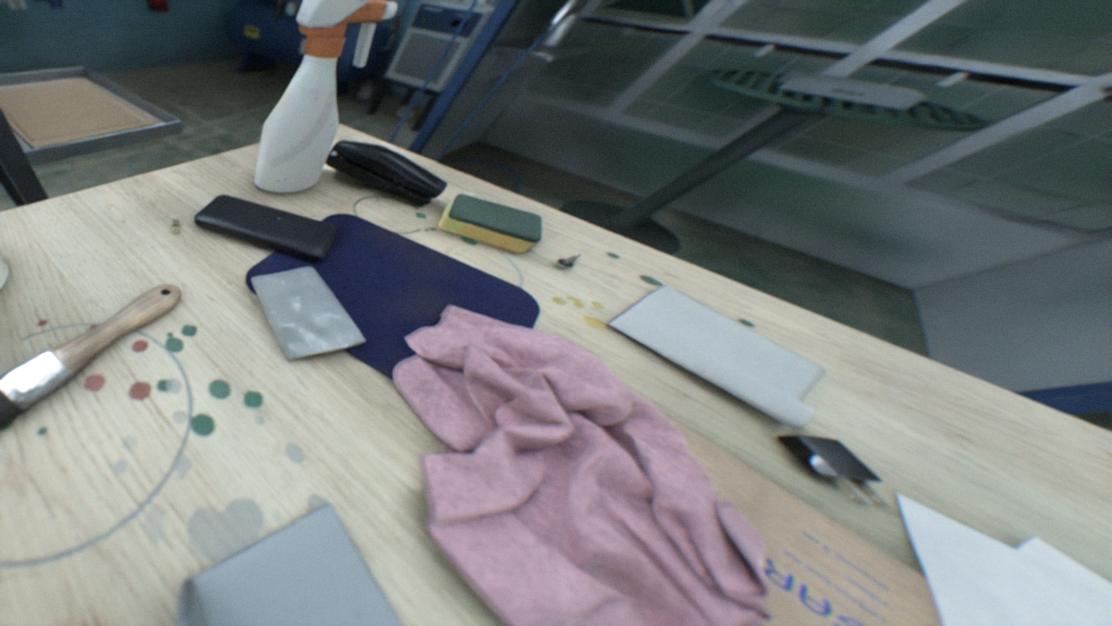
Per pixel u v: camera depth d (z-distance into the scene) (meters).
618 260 0.409
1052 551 0.212
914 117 0.998
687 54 1.563
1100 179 1.111
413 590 0.186
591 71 1.810
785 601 0.189
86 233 0.386
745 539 0.198
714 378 0.283
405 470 0.229
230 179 0.492
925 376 0.312
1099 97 1.054
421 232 0.426
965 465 0.254
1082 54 1.044
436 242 0.413
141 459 0.224
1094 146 1.093
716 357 0.303
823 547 0.209
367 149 0.455
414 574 0.191
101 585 0.180
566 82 1.902
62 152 0.661
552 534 0.207
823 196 1.497
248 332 0.302
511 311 0.336
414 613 0.180
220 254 0.374
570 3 1.289
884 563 0.205
